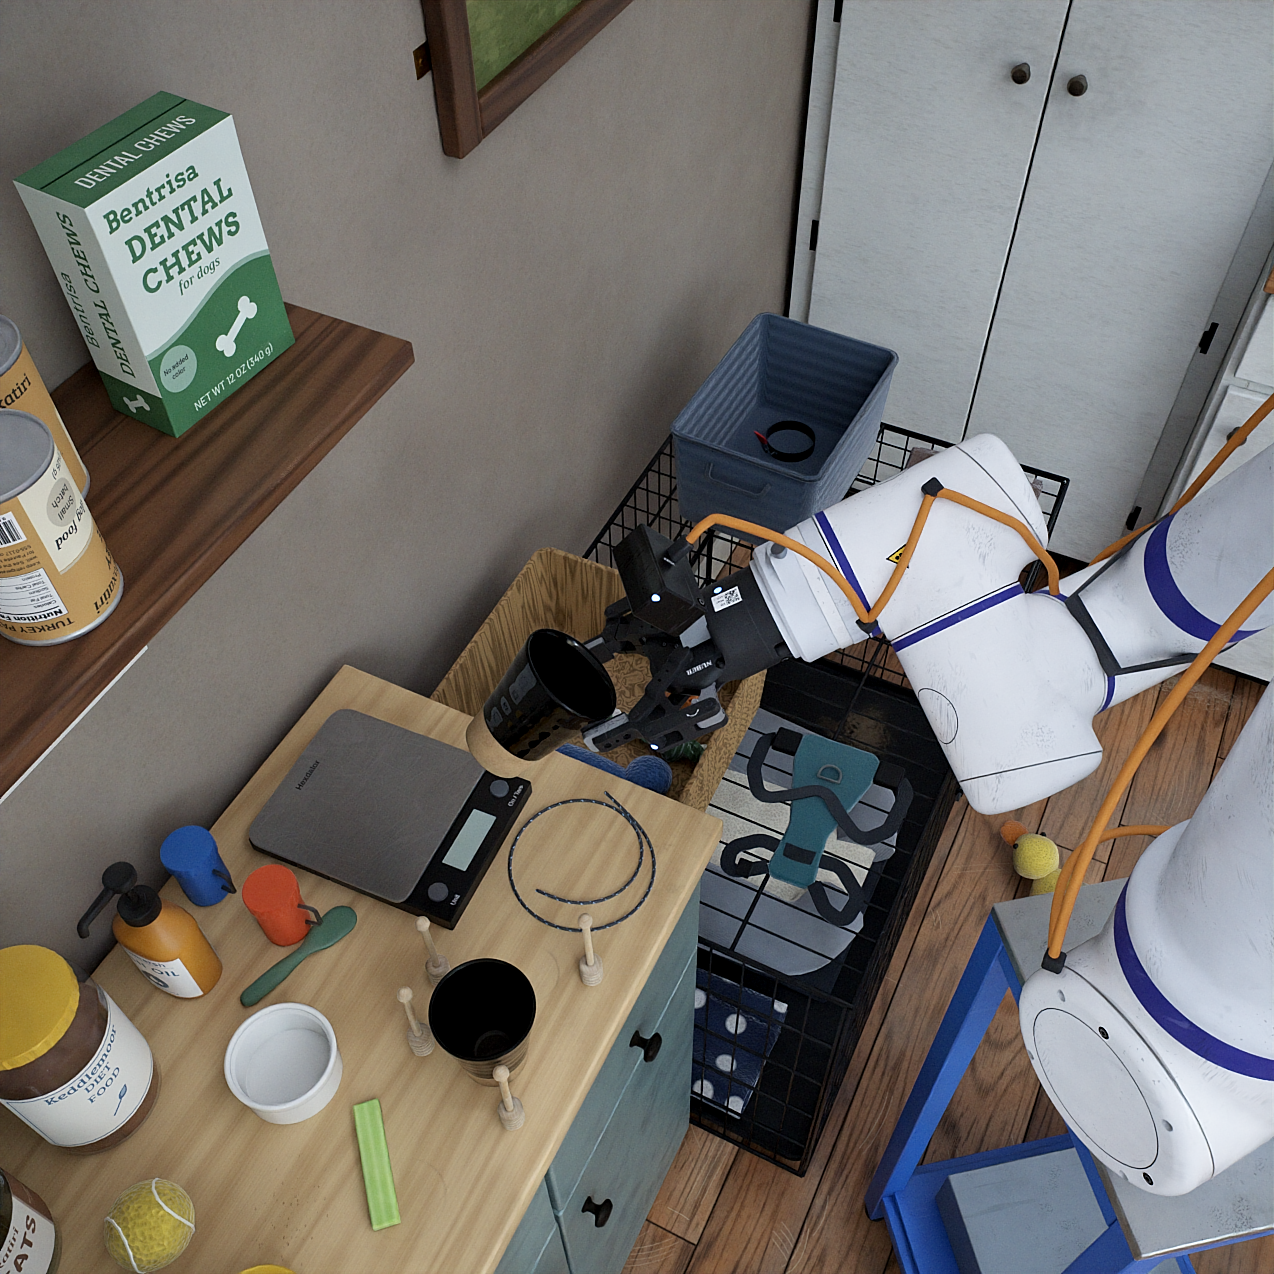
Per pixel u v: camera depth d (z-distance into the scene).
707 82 1.716
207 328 0.819
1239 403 1.912
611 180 1.553
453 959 1.118
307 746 1.227
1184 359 2.076
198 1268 0.962
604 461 1.855
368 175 1.110
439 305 1.291
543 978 1.105
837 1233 1.814
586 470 1.804
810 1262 1.790
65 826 1.043
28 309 0.830
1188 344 2.054
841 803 1.512
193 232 0.776
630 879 1.162
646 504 2.093
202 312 0.809
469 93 1.166
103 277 0.743
